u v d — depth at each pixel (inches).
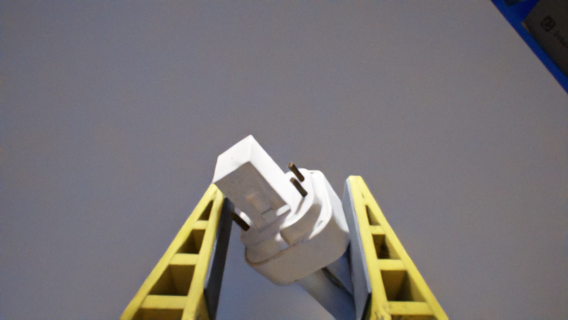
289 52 18.58
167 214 15.16
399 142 16.96
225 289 14.17
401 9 20.06
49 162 15.75
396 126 17.27
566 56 22.06
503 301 14.51
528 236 15.57
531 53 19.36
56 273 14.07
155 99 17.17
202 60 18.13
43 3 18.99
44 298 13.72
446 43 19.32
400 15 19.89
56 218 14.86
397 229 15.40
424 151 16.85
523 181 16.53
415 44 19.19
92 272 14.15
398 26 19.59
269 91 17.65
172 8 19.29
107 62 17.81
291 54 18.54
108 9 19.05
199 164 16.06
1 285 13.81
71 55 17.87
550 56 23.02
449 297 14.47
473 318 14.22
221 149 16.38
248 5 19.62
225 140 16.56
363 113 17.45
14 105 16.69
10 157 15.74
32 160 15.74
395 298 3.98
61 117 16.58
